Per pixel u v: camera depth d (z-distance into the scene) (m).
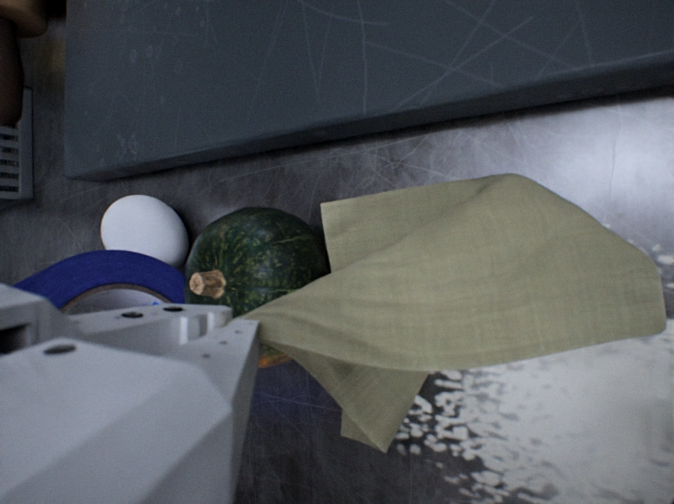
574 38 0.127
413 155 0.183
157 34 0.243
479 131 0.168
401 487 0.187
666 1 0.114
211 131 0.217
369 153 0.195
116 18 0.268
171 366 0.064
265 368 0.231
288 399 0.222
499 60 0.139
